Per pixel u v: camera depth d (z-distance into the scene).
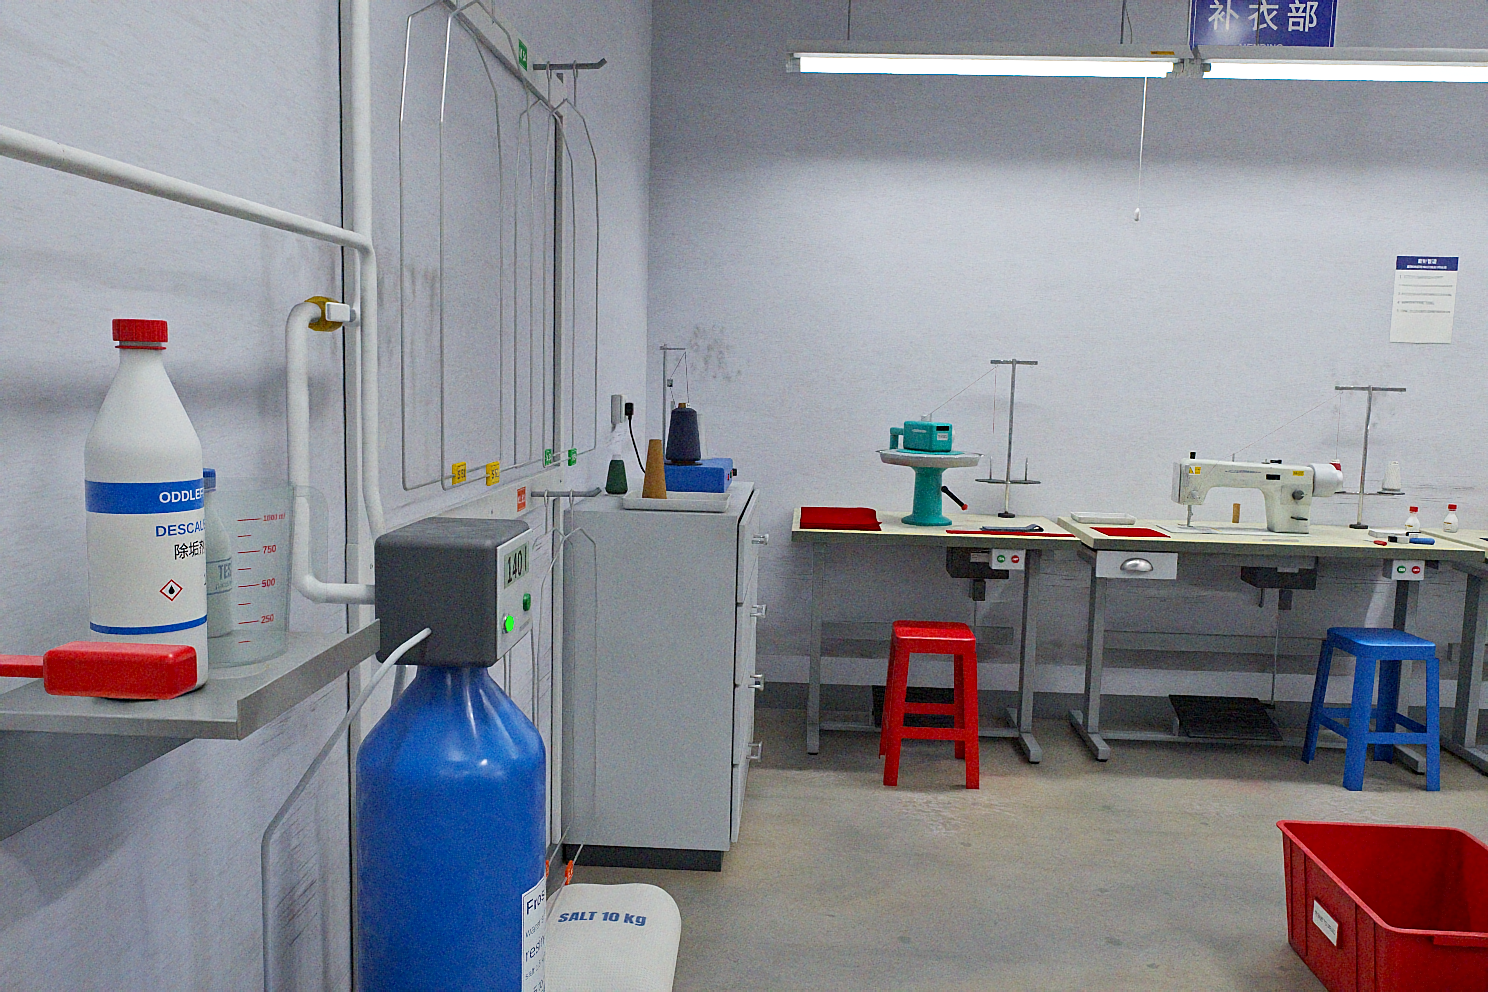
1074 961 2.553
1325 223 4.114
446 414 1.936
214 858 1.208
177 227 1.100
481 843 1.261
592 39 3.078
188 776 1.151
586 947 2.311
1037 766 3.820
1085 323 4.191
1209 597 4.279
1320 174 4.096
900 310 4.218
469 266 2.040
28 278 0.894
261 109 1.259
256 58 1.245
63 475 0.943
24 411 0.894
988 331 4.211
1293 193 4.108
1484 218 4.086
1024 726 4.009
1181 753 3.991
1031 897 2.860
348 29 1.450
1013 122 4.126
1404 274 4.118
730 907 2.766
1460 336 4.134
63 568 0.947
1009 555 3.708
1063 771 3.778
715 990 2.396
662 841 2.946
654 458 2.950
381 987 1.281
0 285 0.863
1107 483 4.251
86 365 0.969
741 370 4.269
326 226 1.200
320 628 1.456
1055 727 4.249
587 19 3.004
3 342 0.868
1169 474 4.237
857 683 4.378
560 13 2.691
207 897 1.196
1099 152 4.124
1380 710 3.935
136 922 1.068
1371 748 3.991
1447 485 4.194
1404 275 4.119
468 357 2.051
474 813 1.254
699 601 2.873
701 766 2.920
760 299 4.237
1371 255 4.118
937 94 4.128
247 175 1.233
